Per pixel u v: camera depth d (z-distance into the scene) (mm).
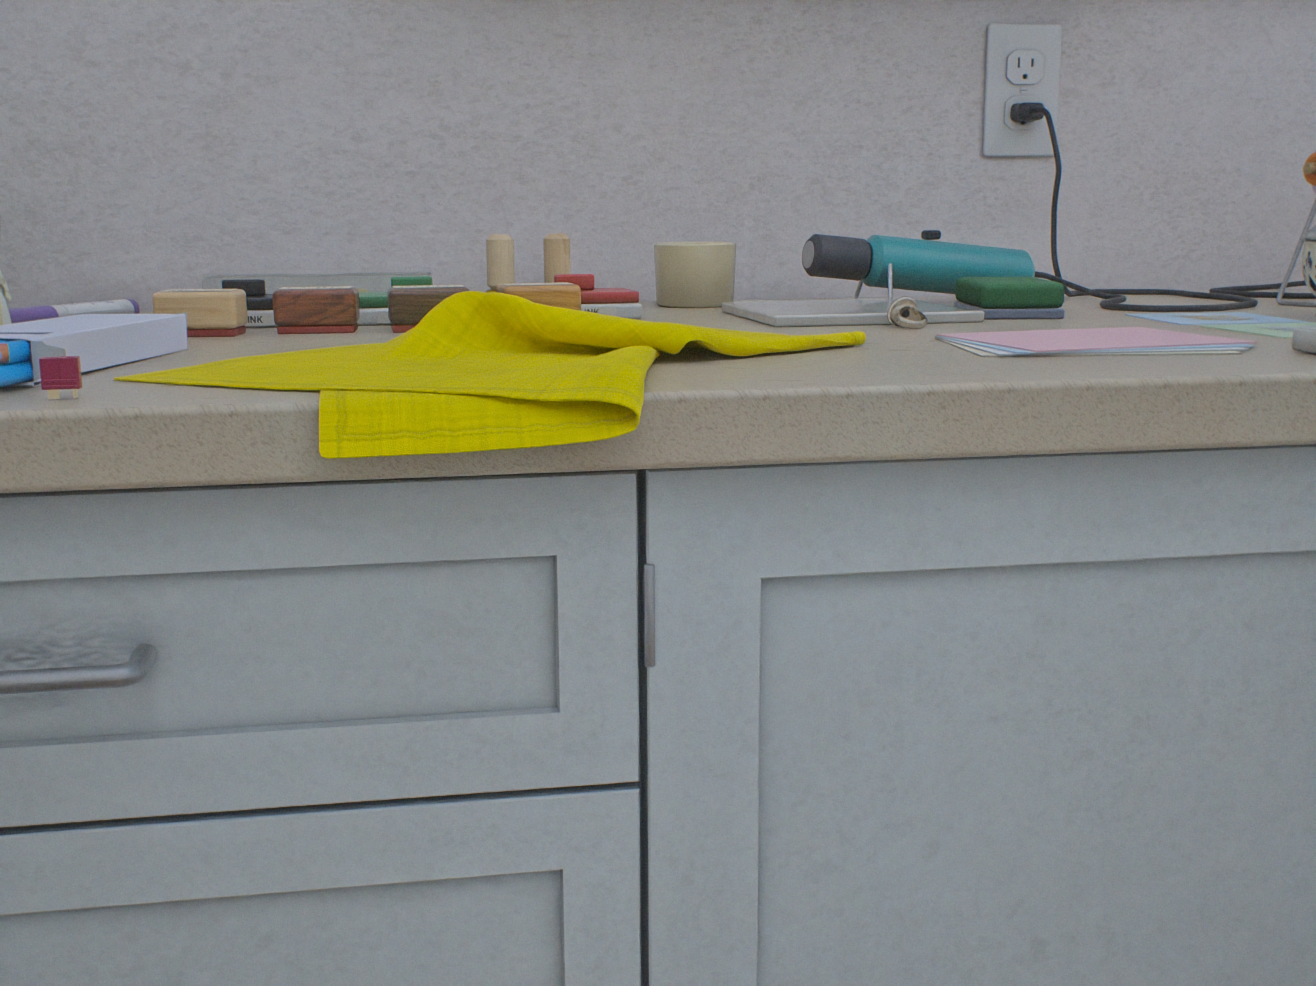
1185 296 1245
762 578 680
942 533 690
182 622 647
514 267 1237
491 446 600
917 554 690
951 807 727
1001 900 742
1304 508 719
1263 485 713
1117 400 666
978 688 717
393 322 941
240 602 649
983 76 1272
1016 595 710
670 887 703
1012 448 662
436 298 942
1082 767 735
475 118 1208
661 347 743
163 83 1163
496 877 695
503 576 667
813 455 647
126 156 1169
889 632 703
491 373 681
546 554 662
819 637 698
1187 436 675
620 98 1224
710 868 704
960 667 713
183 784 655
